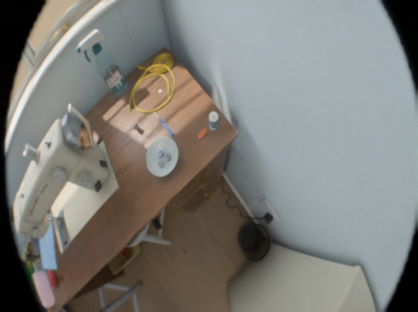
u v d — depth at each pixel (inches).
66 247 12.68
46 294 8.22
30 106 9.81
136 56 21.67
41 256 11.20
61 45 10.43
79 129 9.86
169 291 36.34
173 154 16.49
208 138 17.19
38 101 10.96
